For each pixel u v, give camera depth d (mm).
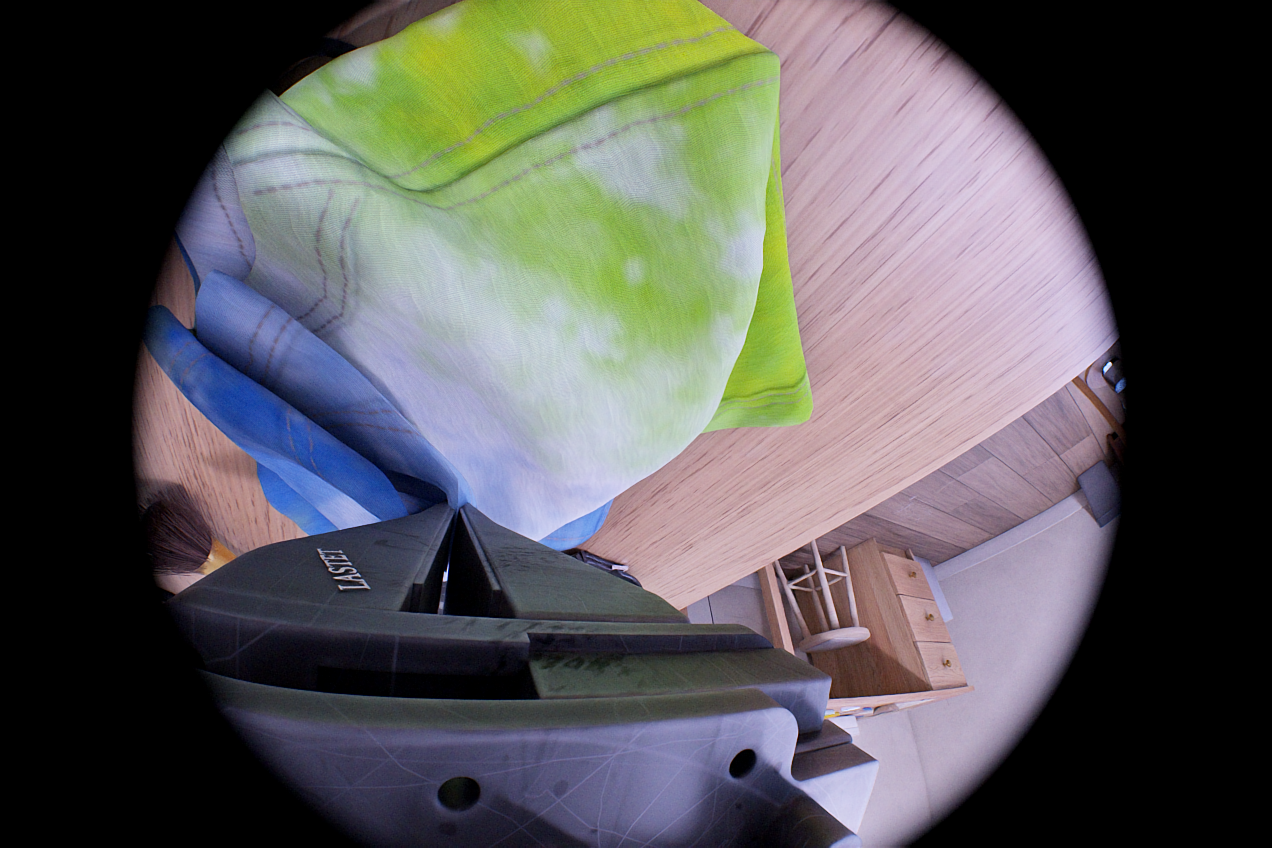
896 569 1969
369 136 78
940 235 109
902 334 135
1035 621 1903
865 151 93
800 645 1857
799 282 120
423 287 76
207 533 199
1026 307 127
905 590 1905
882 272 118
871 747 2014
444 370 100
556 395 98
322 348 90
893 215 105
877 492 213
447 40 64
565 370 95
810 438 175
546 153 81
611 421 107
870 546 2055
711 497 207
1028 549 2056
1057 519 1958
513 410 102
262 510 199
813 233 109
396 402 119
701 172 77
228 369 87
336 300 88
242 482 180
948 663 1706
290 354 88
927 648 1732
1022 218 104
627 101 71
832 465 191
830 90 83
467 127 77
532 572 56
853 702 1286
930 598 1998
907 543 2162
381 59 65
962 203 102
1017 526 2134
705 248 90
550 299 91
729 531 235
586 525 161
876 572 1984
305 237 68
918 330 134
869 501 219
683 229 88
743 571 281
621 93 70
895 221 106
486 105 74
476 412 115
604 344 99
